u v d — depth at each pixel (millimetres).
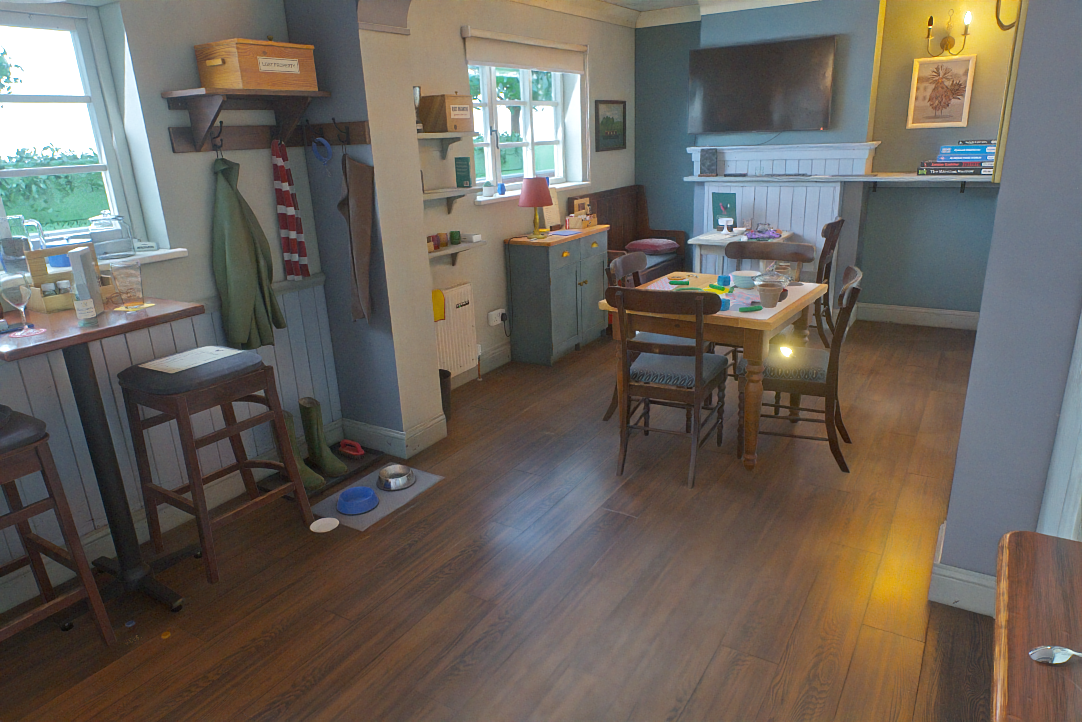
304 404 3544
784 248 4130
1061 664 685
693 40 5893
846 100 5178
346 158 3199
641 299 3095
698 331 3053
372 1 3040
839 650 2203
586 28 5449
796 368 3268
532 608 2458
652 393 3282
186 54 2865
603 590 2538
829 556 2680
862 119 5159
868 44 5004
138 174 2882
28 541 2450
